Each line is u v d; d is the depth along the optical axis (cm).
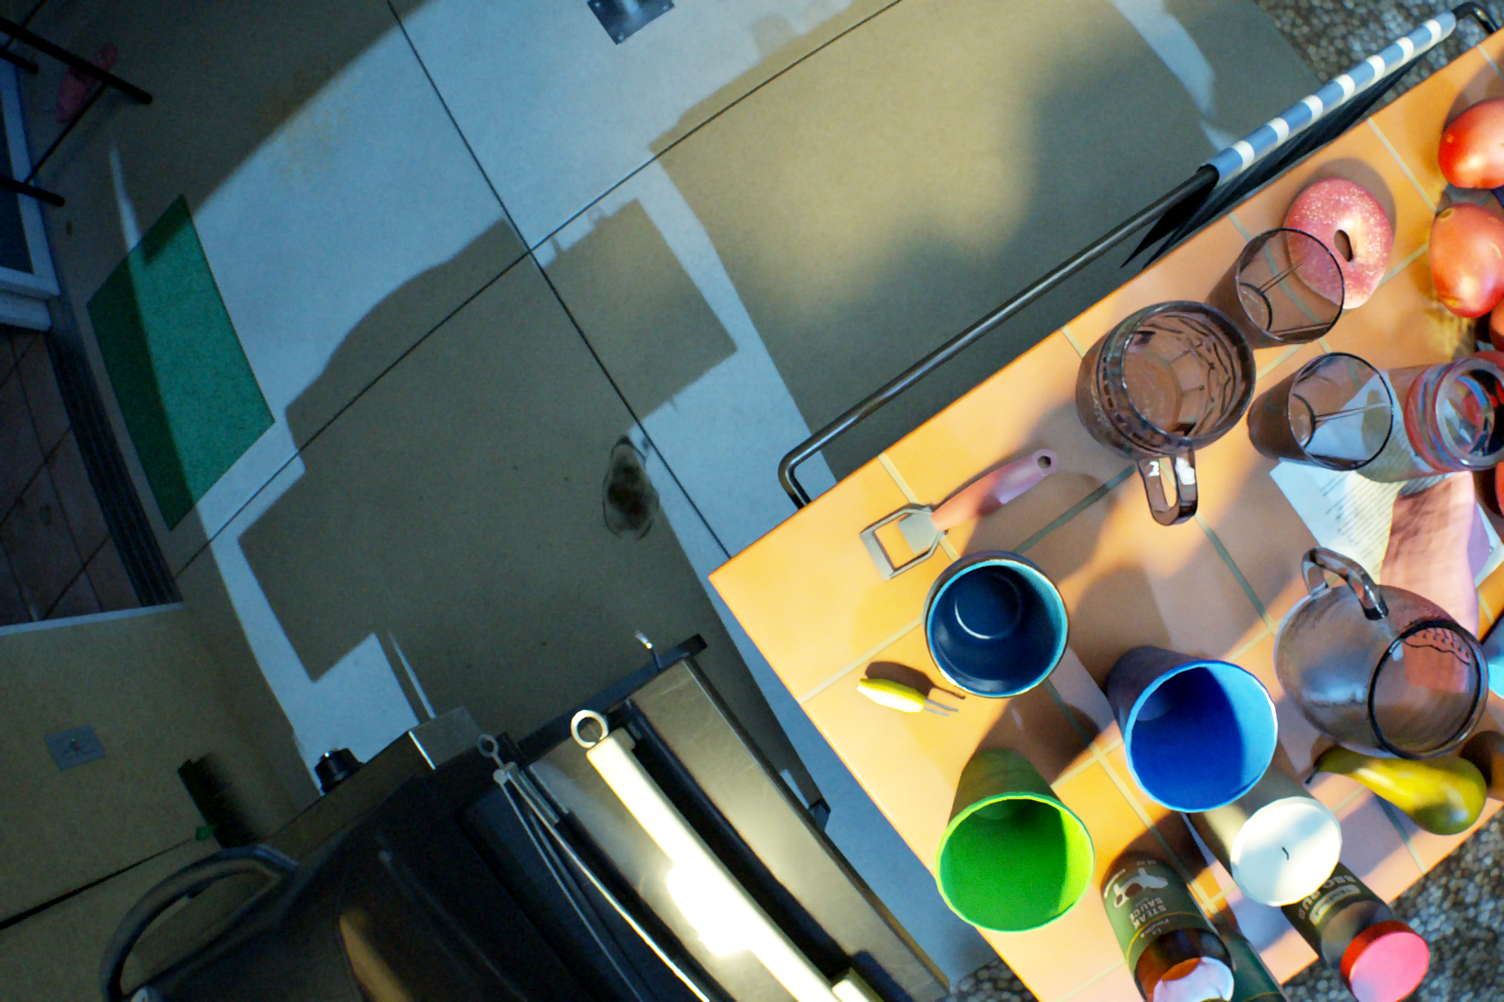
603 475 147.1
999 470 56.2
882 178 149.1
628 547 146.6
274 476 147.4
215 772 121.9
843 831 144.9
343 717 145.1
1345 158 58.1
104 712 110.5
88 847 91.8
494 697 145.5
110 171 149.4
